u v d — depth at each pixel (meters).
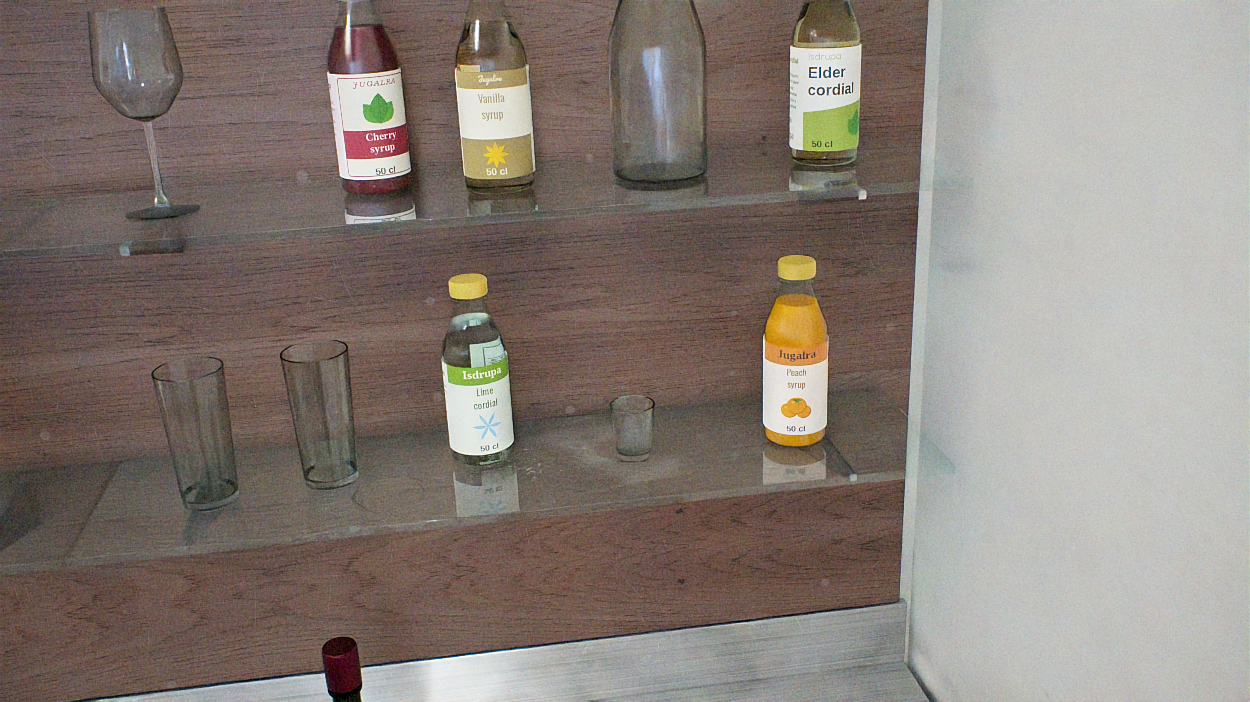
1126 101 0.954
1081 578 1.097
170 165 1.205
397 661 1.449
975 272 1.266
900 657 1.551
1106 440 1.032
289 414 1.315
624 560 1.442
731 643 1.505
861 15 1.256
